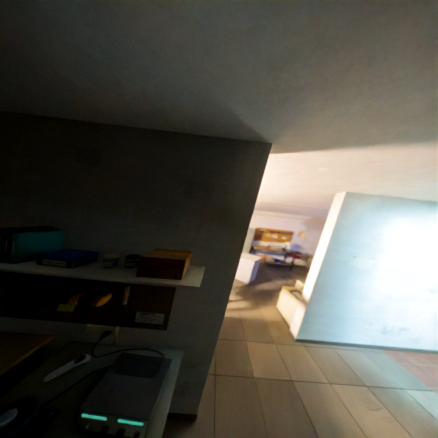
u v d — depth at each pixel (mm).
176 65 376
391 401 1062
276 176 1143
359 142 612
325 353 1418
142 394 512
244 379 1106
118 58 374
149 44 335
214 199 713
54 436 451
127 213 714
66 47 361
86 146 676
